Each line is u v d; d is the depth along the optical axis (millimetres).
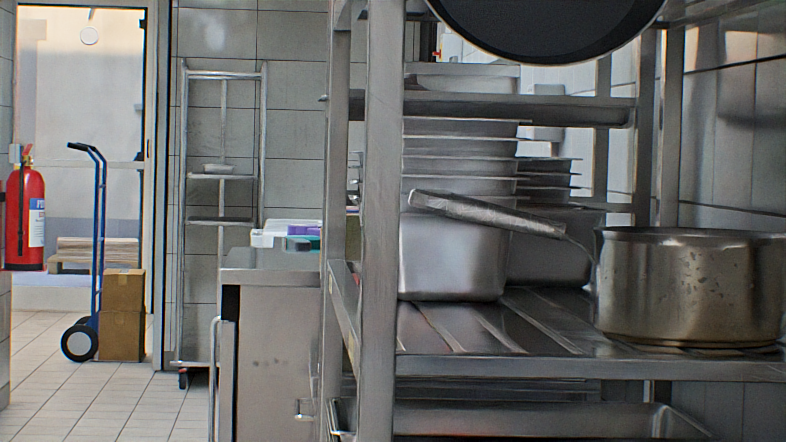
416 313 1719
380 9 1335
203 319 8440
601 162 2995
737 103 2279
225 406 3592
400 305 1801
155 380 8098
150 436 6561
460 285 1849
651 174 2640
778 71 2093
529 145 4212
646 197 2641
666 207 2534
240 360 3587
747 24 2240
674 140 2530
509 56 1272
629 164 2983
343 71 2492
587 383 3010
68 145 8652
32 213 6837
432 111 2656
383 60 1337
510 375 1386
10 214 6838
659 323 1481
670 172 2532
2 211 6956
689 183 2537
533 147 4143
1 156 6898
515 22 1303
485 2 1305
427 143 1829
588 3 1310
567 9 1308
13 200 6828
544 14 1306
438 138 1830
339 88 2493
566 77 3679
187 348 8310
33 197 6837
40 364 8549
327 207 2500
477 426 2498
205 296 8435
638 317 1493
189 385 7978
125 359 8722
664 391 2546
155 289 8347
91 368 8456
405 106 2652
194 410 7226
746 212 2226
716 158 2383
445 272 1845
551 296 1969
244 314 3583
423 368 1381
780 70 2084
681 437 2390
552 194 2307
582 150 3458
